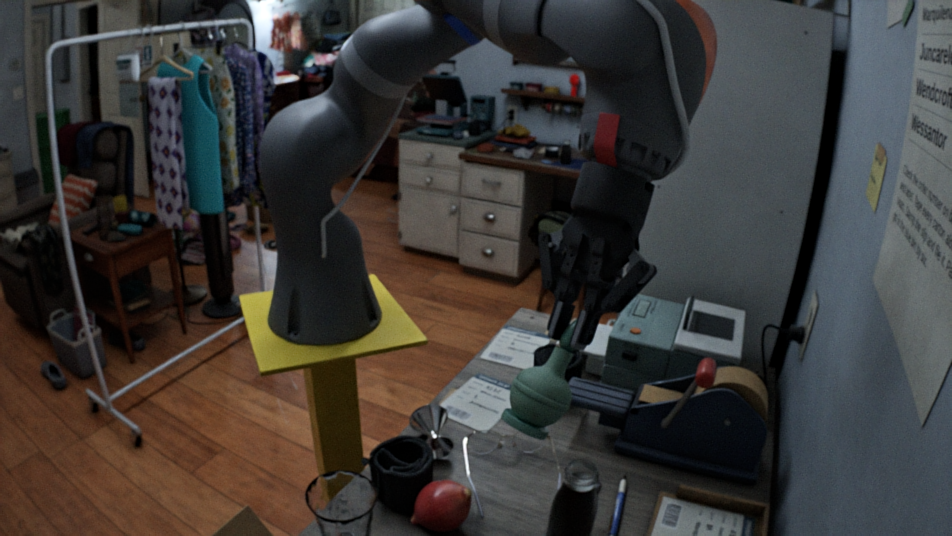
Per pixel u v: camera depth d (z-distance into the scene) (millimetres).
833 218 910
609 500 803
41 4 3893
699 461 849
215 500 1802
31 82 4079
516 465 873
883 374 477
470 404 1014
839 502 495
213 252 2906
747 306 1149
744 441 807
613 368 1038
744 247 1113
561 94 3614
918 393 368
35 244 2268
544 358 1034
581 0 510
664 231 1180
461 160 3514
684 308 1133
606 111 528
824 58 913
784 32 933
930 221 412
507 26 643
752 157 1047
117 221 2576
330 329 1098
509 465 873
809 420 763
